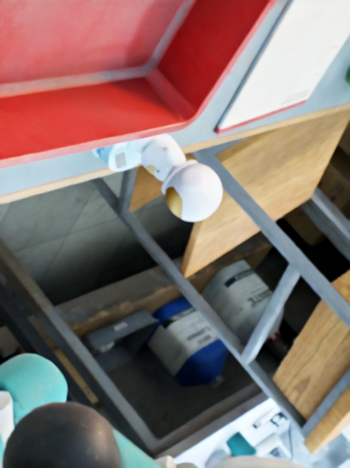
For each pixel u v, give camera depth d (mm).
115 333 2918
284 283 1883
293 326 3857
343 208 3774
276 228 1837
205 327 3175
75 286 3272
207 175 794
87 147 688
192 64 756
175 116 765
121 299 2966
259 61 909
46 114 679
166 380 3341
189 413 3287
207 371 3108
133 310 2997
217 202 803
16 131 650
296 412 2167
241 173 2015
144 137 737
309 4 885
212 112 941
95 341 2859
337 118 2154
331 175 3753
